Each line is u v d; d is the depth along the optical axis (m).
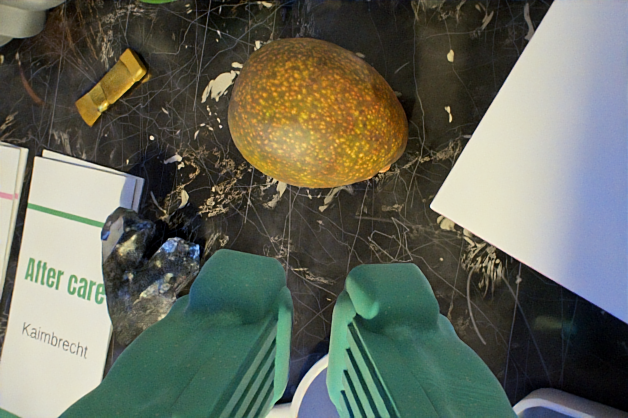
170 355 0.094
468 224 0.240
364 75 0.270
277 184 0.358
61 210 0.431
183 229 0.388
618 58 0.218
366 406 0.096
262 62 0.266
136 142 0.406
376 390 0.091
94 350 0.415
